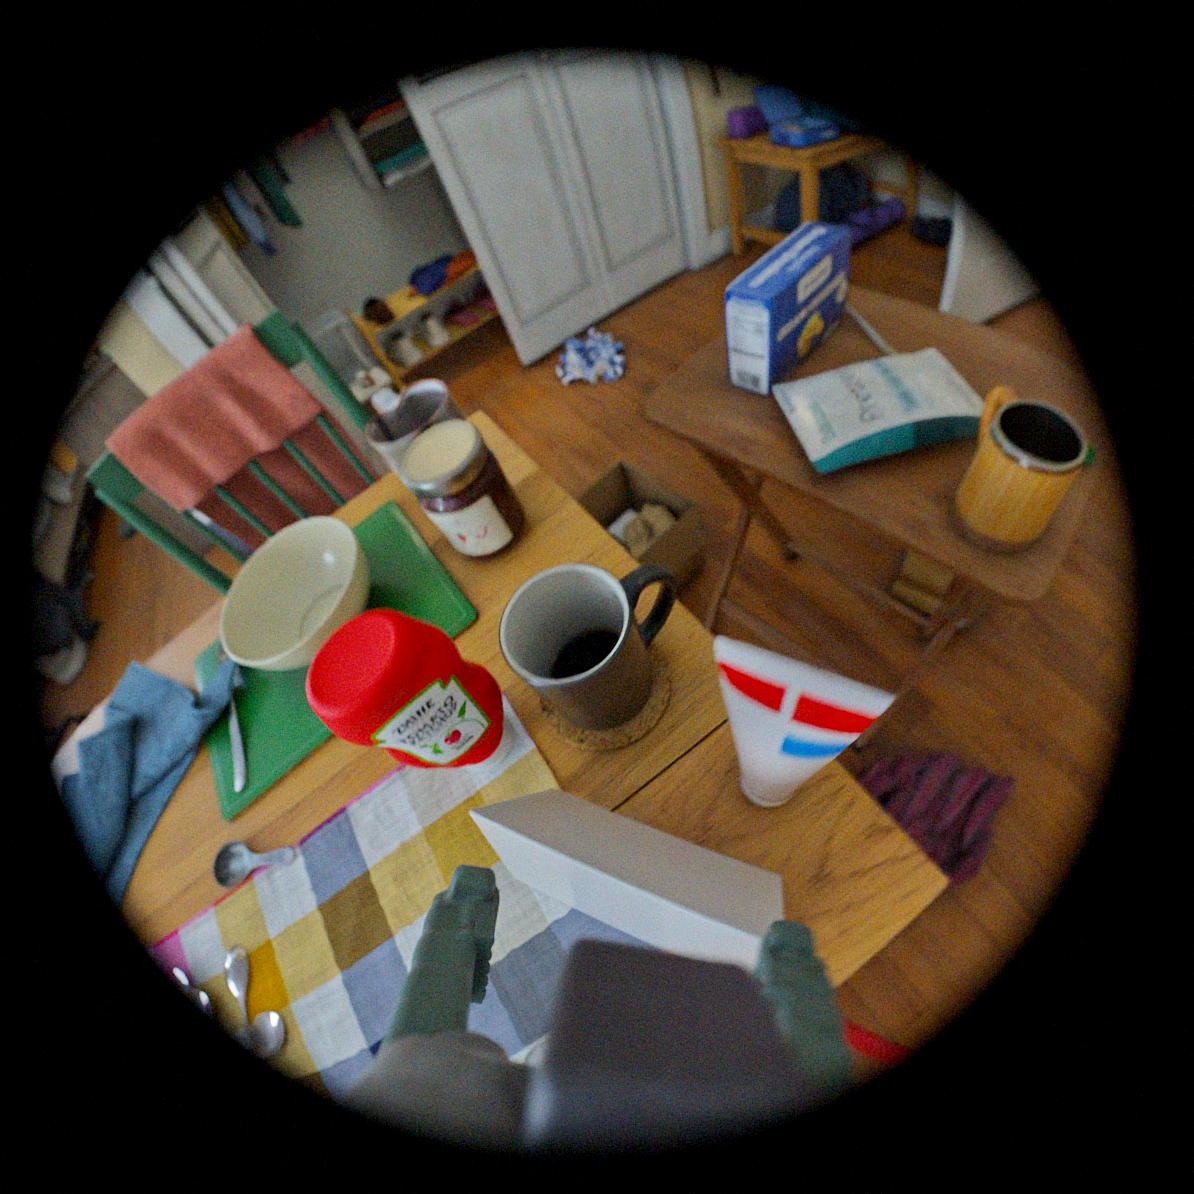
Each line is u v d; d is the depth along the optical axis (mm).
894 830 260
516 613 296
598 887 223
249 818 383
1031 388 470
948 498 437
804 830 274
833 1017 111
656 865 233
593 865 211
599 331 1945
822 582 1135
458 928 139
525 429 1744
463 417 446
